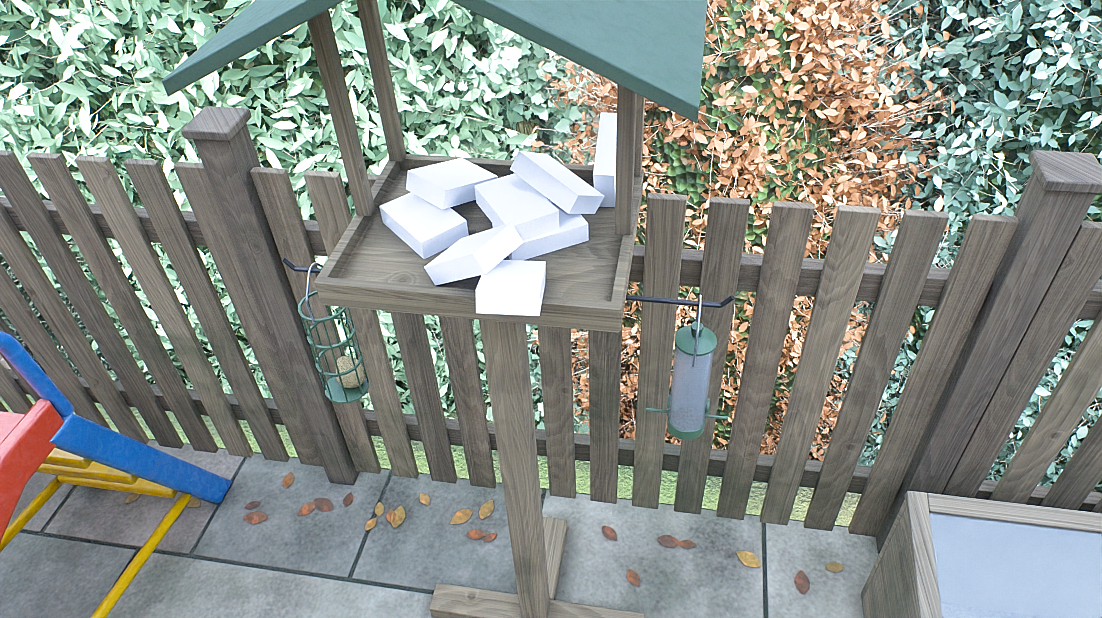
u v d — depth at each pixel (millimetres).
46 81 5267
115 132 4553
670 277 1521
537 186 1068
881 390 1629
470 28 4620
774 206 1373
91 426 1661
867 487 1852
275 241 1641
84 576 2037
